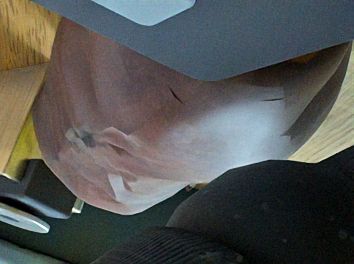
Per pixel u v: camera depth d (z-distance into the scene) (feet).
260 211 0.168
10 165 0.924
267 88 0.444
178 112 0.461
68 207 0.953
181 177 0.555
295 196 0.170
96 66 0.507
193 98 0.450
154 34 0.312
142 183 0.647
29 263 1.176
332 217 0.167
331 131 0.882
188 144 0.487
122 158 0.561
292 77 0.445
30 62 0.997
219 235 0.168
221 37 0.298
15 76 1.023
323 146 0.936
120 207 0.767
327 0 0.249
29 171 0.928
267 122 0.464
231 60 0.318
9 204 0.966
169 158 0.514
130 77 0.480
